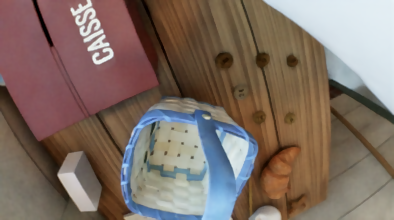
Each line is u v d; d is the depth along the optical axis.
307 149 0.441
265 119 0.388
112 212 0.437
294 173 0.466
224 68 0.334
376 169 0.678
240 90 0.353
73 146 0.354
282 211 0.528
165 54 0.343
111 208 0.431
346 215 0.596
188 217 0.320
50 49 0.171
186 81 0.337
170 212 0.318
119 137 0.360
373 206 0.558
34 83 0.181
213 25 0.306
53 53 0.173
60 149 0.352
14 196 0.224
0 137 0.238
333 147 0.904
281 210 0.524
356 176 0.710
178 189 0.360
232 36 0.317
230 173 0.147
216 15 0.300
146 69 0.197
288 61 0.344
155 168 0.380
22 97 0.183
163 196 0.340
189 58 0.323
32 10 0.150
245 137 0.244
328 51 1.313
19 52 0.163
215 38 0.315
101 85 0.196
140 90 0.204
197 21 0.301
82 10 0.162
